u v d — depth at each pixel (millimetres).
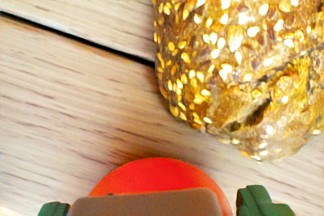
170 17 218
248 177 253
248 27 204
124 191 203
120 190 206
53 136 244
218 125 227
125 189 204
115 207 112
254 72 206
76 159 246
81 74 241
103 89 243
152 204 112
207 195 115
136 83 244
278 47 203
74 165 247
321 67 211
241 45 205
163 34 222
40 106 242
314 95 220
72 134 245
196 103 221
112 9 239
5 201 247
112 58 242
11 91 240
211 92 215
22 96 241
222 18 205
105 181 224
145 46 242
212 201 111
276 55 204
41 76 240
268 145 233
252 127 224
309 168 255
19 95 241
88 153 246
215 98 216
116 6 239
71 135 245
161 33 225
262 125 222
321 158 255
